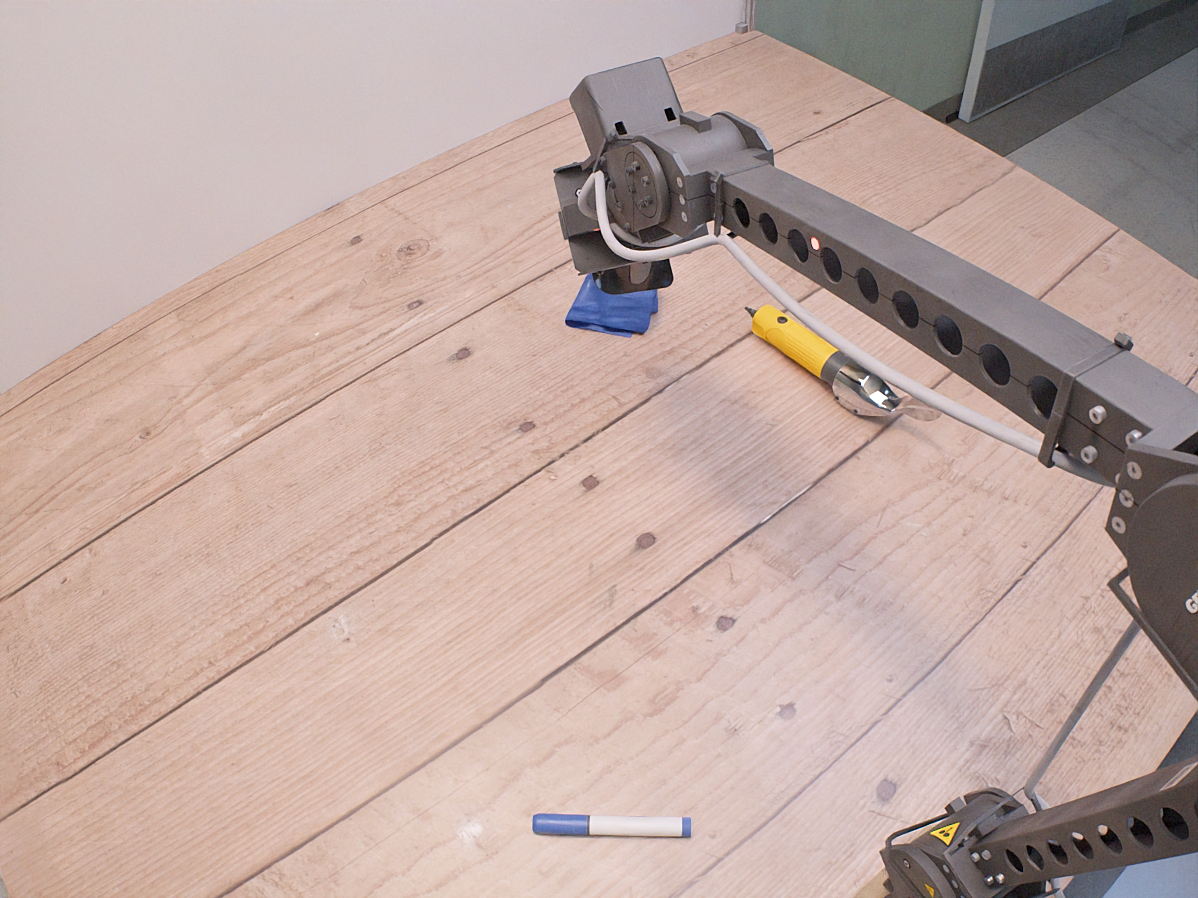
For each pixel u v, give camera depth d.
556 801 0.714
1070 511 0.864
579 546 0.876
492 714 0.767
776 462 0.929
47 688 0.788
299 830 0.700
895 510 0.881
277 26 1.031
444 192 1.277
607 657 0.798
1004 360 0.339
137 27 0.905
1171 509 0.220
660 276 0.771
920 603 0.812
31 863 0.667
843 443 0.940
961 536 0.856
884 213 1.195
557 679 0.787
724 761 0.728
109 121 0.958
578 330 1.071
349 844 0.692
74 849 0.679
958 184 1.238
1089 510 0.863
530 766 0.735
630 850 0.683
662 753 0.737
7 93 0.841
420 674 0.795
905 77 2.455
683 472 0.927
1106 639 0.768
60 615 0.844
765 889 0.654
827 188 1.237
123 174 1.017
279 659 0.809
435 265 1.168
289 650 0.815
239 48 1.017
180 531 0.910
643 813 0.703
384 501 0.923
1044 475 0.896
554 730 0.755
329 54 1.109
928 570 0.834
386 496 0.928
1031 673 0.755
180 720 0.768
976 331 0.317
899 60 2.380
